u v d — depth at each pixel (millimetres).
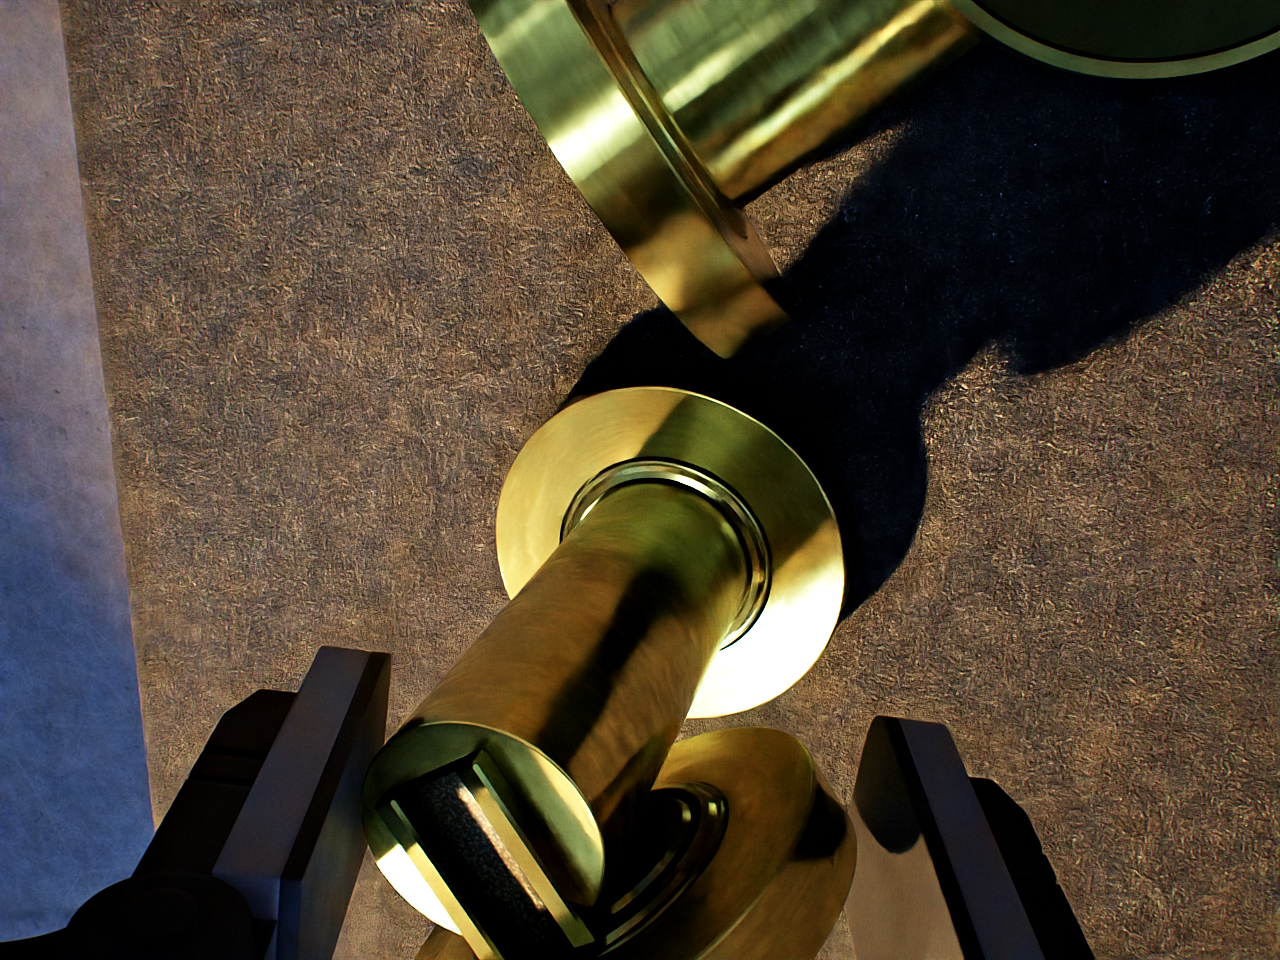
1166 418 159
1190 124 146
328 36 173
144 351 201
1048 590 171
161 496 211
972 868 107
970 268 159
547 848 117
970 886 105
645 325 174
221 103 181
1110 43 110
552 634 131
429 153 175
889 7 121
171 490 210
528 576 185
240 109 181
